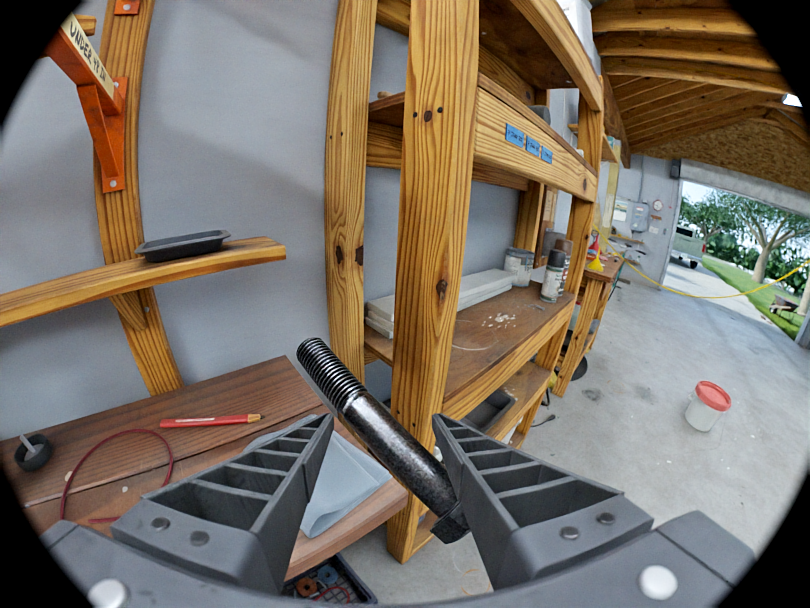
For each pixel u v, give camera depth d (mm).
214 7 222
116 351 300
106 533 119
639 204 4354
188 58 242
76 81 90
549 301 838
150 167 275
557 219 1439
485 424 800
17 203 132
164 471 221
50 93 118
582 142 775
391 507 251
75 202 203
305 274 528
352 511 236
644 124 3015
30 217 153
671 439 1144
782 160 1752
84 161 195
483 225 905
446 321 355
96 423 236
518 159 365
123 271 220
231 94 316
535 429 1407
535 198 976
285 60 346
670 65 1241
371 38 347
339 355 591
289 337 543
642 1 779
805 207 1520
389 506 248
